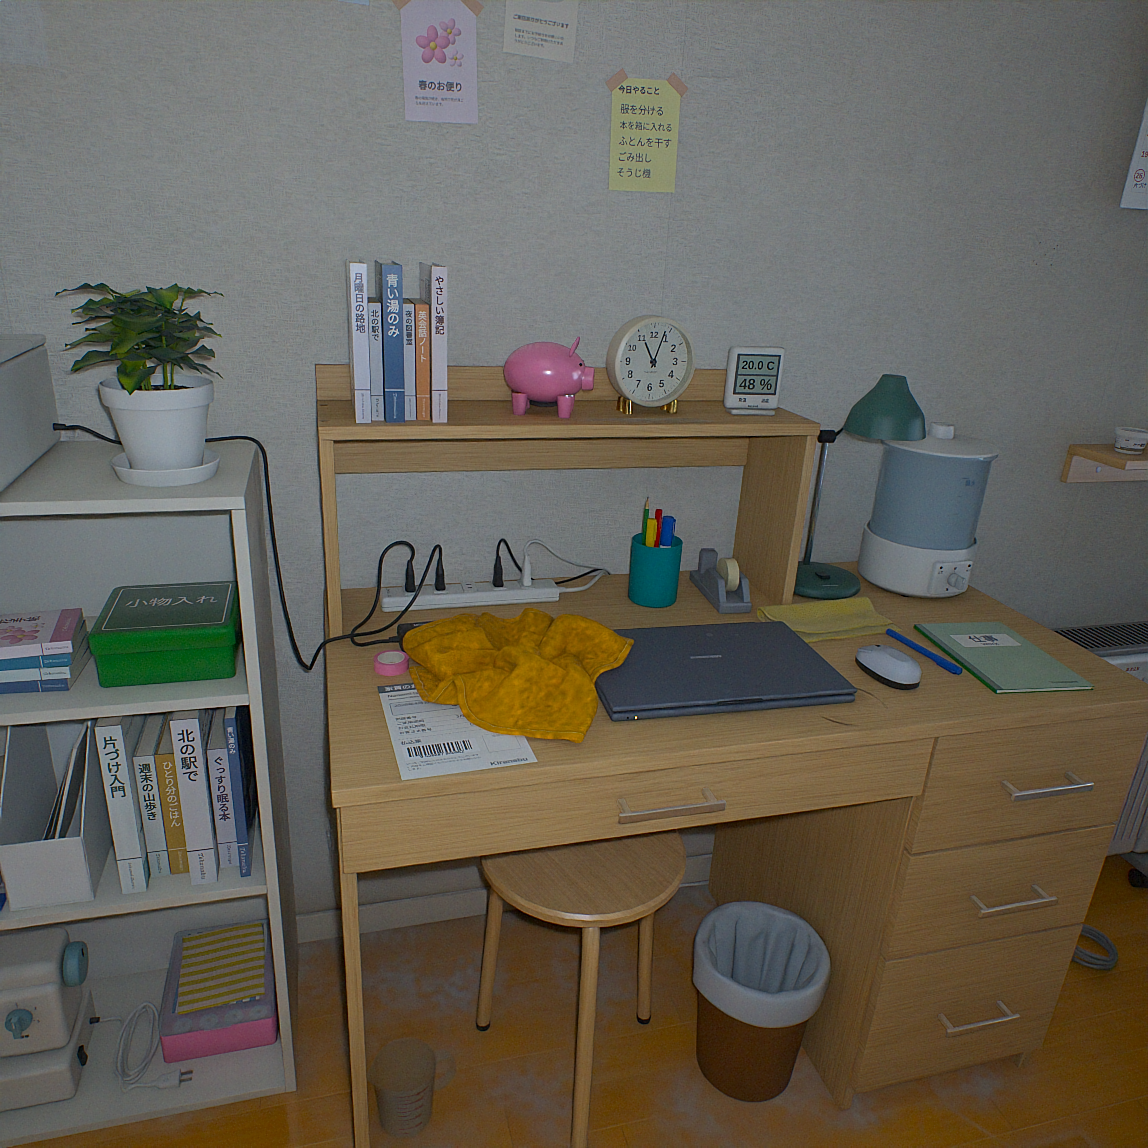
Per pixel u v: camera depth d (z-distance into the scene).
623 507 1.503
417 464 1.340
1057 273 1.562
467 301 1.311
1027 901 1.236
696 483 1.523
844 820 1.326
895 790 1.128
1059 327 1.605
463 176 1.247
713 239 1.376
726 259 1.393
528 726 1.016
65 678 1.091
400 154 1.216
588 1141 1.313
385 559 1.424
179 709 1.093
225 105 1.141
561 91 1.241
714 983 1.313
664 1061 1.448
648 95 1.272
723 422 1.263
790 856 1.492
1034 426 1.671
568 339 1.372
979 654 1.266
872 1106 1.391
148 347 1.023
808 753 1.065
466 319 1.320
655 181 1.319
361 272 1.072
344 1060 1.419
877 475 1.617
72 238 1.149
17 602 1.264
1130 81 1.466
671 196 1.334
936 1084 1.433
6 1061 1.287
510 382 1.231
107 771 1.118
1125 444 1.643
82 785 1.370
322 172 1.198
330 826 1.579
